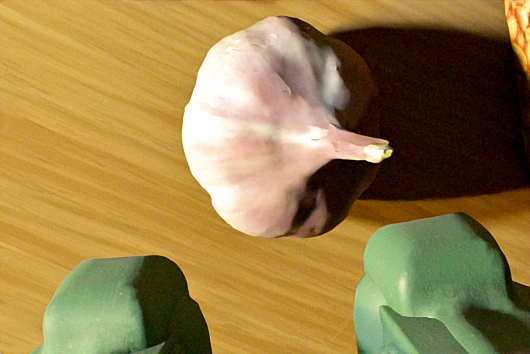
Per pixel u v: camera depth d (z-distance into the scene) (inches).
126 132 11.52
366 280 5.03
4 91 11.18
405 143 12.26
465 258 4.72
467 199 12.54
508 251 12.75
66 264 11.58
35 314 11.58
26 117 11.26
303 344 12.33
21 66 11.18
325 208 10.72
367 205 12.27
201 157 10.54
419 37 12.12
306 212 10.67
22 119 11.26
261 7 11.66
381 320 4.88
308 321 12.31
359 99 10.52
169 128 11.62
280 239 12.09
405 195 12.36
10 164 11.29
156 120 11.57
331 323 12.38
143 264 5.01
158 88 11.53
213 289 11.99
